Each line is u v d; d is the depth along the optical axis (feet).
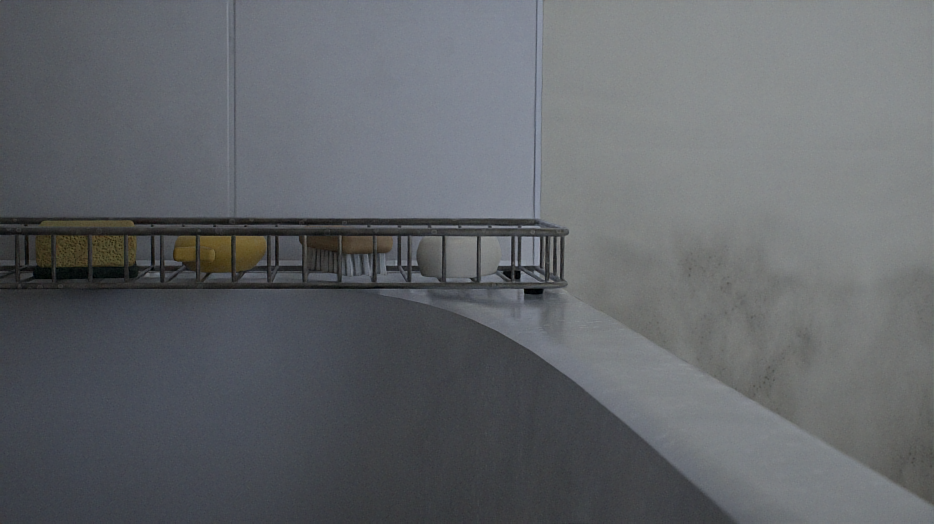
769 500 1.283
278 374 3.363
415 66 3.680
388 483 3.096
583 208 3.754
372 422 3.176
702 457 1.469
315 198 3.683
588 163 3.745
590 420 1.877
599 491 1.783
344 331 3.289
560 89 3.721
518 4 3.693
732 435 1.575
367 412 3.196
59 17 3.579
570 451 1.976
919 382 3.890
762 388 3.846
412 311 3.086
